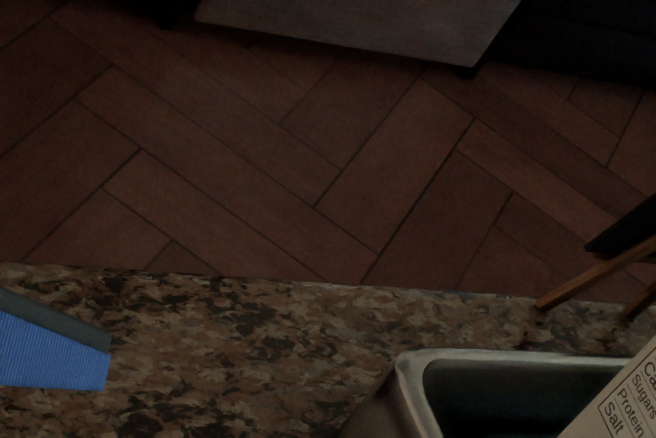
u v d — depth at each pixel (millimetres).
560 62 2973
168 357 692
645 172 2898
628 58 2886
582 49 2822
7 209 2039
